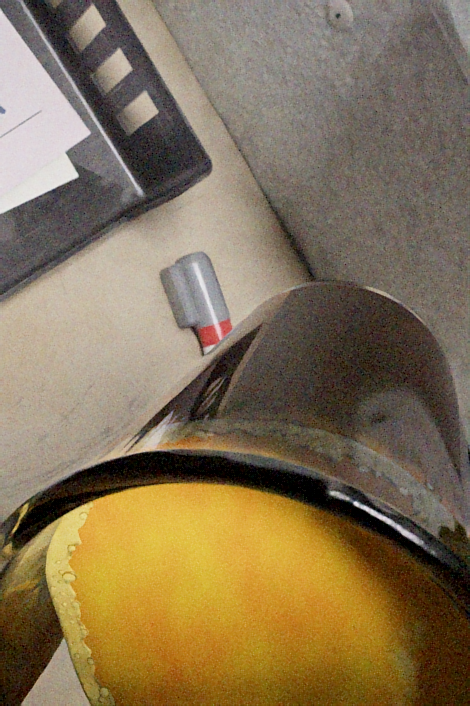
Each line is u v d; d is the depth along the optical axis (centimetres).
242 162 48.5
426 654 11.2
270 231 49.1
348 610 11.4
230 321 44.4
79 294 41.7
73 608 12.8
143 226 44.2
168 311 44.4
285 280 49.2
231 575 11.8
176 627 12.4
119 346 42.5
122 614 12.6
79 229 41.7
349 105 41.0
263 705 12.5
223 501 11.4
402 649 11.3
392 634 11.3
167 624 12.4
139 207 42.0
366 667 11.7
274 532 11.4
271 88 44.1
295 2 39.7
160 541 11.9
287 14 40.4
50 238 40.7
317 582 11.4
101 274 42.5
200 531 11.7
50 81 41.6
